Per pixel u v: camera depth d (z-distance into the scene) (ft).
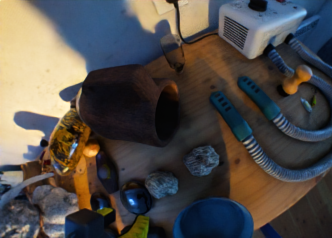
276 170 0.422
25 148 1.085
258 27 0.455
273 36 0.511
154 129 0.439
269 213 0.390
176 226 0.428
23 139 0.946
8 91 0.490
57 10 0.374
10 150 0.905
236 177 0.545
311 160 0.386
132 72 0.310
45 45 0.486
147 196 0.610
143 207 0.582
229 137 0.635
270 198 0.424
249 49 0.628
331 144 0.344
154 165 0.718
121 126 0.476
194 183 0.609
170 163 0.693
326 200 1.102
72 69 0.761
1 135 0.669
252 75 0.700
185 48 0.965
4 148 0.807
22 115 0.729
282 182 0.428
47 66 0.604
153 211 0.610
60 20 0.431
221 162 0.603
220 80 0.768
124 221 0.627
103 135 0.563
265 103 0.556
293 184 0.393
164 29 0.854
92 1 0.446
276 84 0.619
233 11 0.538
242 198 0.488
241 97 0.684
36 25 0.359
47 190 0.644
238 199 0.494
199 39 0.931
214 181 0.579
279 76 0.624
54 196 0.615
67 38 0.550
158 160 0.722
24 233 0.254
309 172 0.334
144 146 0.782
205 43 0.921
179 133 0.740
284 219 1.440
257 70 0.698
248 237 0.292
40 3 0.288
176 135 0.742
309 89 0.504
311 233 0.968
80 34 0.583
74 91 0.944
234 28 0.624
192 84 0.825
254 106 0.637
